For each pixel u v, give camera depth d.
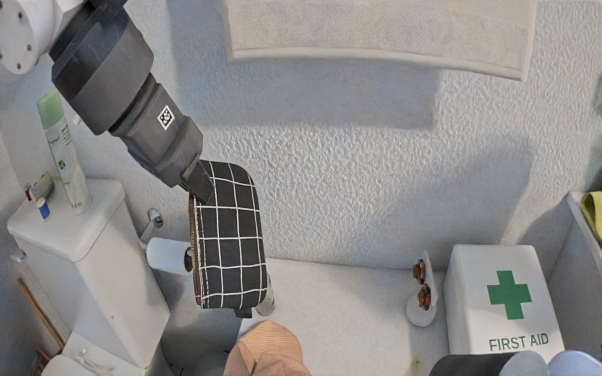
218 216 0.355
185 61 0.486
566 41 0.328
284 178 0.566
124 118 0.249
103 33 0.194
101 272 0.553
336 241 0.616
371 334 0.520
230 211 0.368
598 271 0.360
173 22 0.454
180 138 0.271
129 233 0.654
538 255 0.535
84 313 0.625
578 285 0.425
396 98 0.454
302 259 0.659
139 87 0.234
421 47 0.324
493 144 0.450
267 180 0.576
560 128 0.399
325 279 0.617
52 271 0.567
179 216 0.672
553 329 0.351
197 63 0.485
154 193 0.654
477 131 0.447
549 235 0.505
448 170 0.493
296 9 0.336
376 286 0.592
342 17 0.327
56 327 0.991
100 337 0.676
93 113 0.217
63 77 0.187
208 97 0.513
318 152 0.527
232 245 0.358
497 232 0.531
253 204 0.396
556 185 0.450
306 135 0.516
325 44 0.347
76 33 0.183
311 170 0.547
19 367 0.732
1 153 0.717
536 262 0.450
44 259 0.551
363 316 0.548
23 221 0.551
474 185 0.495
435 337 0.495
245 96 0.501
